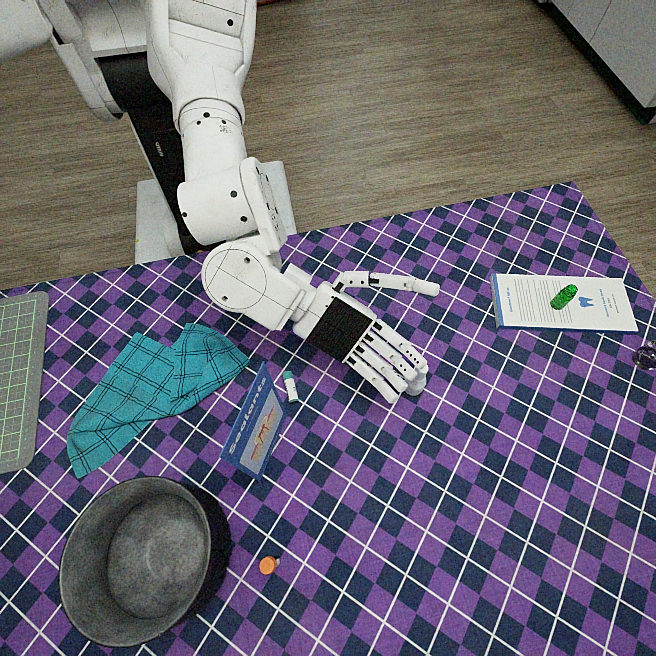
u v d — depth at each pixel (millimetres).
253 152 1994
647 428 582
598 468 559
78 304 691
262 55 2351
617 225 1754
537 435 580
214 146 467
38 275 1690
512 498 544
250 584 506
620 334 649
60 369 638
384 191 1865
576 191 785
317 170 1932
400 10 2537
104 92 757
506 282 680
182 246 1083
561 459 565
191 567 506
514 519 533
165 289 701
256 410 435
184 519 530
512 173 1901
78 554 420
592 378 617
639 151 1951
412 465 565
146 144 863
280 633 483
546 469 560
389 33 2427
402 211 1810
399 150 1983
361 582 505
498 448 573
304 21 2501
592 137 2000
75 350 653
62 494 556
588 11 2137
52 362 644
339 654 473
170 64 493
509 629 481
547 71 2238
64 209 1850
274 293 465
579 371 622
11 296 700
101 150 2019
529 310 656
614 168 1904
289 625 486
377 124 2069
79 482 563
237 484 558
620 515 533
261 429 480
